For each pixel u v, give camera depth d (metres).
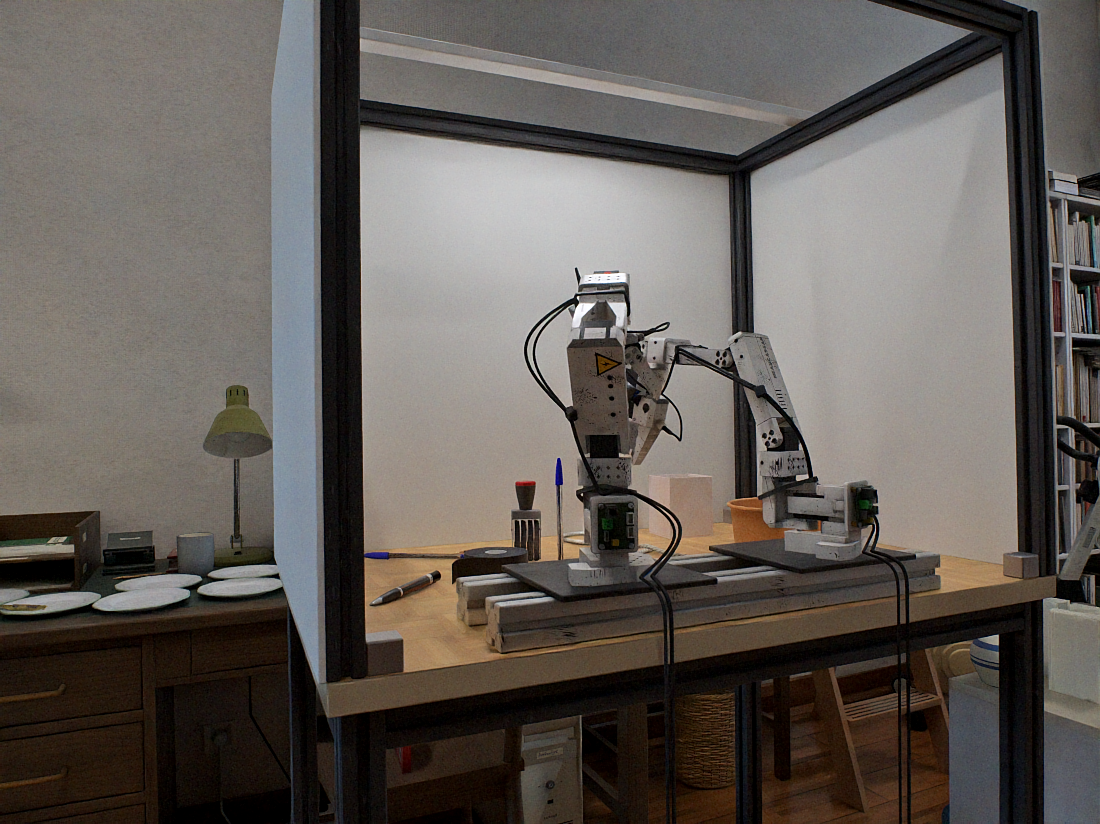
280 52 0.932
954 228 1.032
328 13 0.579
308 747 1.088
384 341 1.189
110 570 1.754
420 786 1.343
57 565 1.819
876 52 3.121
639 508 1.362
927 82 1.055
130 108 1.983
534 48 2.474
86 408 1.930
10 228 1.867
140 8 1.996
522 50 2.456
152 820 1.358
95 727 1.330
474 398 1.245
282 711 2.111
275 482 1.067
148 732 1.359
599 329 0.706
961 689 1.717
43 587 1.577
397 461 1.193
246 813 2.052
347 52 0.585
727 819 2.050
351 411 0.581
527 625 0.654
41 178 1.896
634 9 2.636
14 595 1.482
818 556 0.799
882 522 1.154
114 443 1.955
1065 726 1.500
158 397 2.000
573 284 1.320
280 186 0.927
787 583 0.757
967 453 1.018
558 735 1.860
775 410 0.871
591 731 2.248
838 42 3.033
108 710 1.334
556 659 0.644
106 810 1.329
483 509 1.247
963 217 1.019
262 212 2.117
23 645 1.266
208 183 2.060
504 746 1.419
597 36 2.573
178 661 1.386
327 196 0.577
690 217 1.418
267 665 1.453
